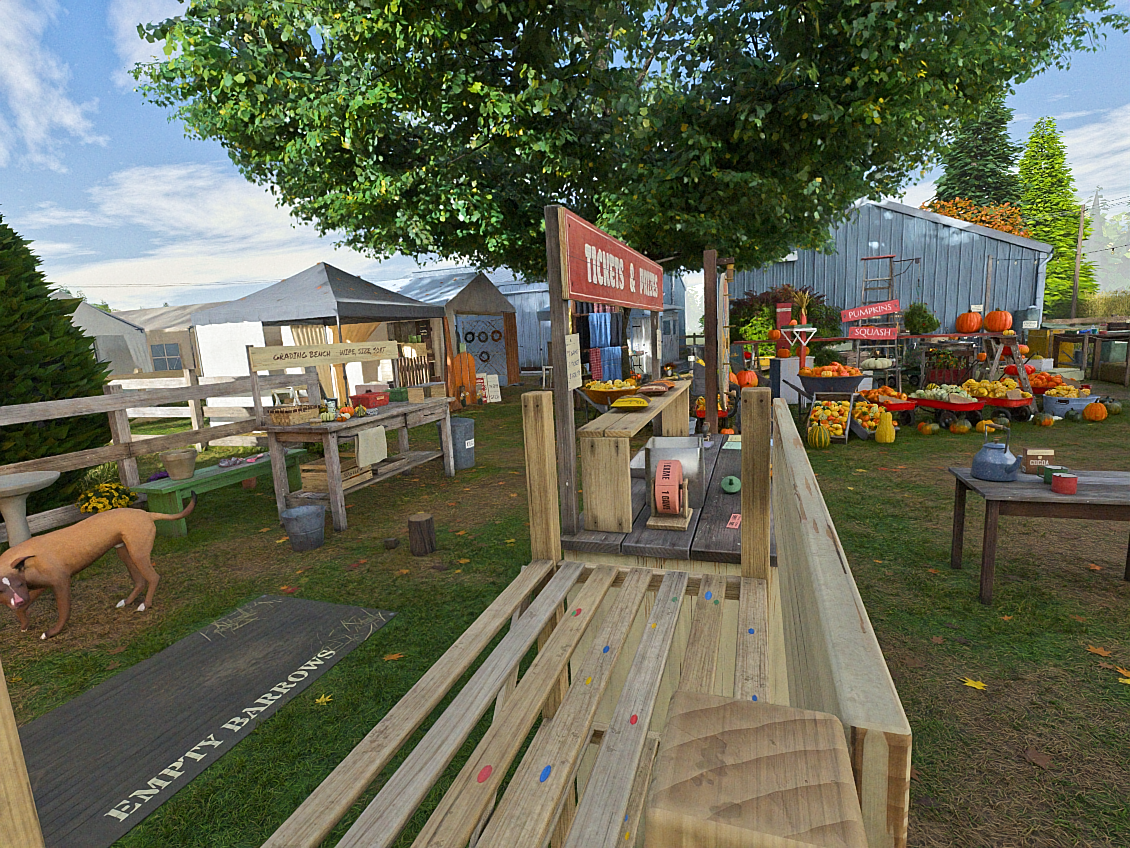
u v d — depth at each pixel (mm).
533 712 549
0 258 4812
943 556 3160
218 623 2850
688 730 125
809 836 98
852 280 17321
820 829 99
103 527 2913
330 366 12261
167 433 9891
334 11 5980
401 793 458
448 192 8377
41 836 261
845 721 142
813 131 6918
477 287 13241
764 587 783
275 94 7688
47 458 4376
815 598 208
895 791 139
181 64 6873
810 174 8107
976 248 16149
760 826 101
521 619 730
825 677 177
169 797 1745
